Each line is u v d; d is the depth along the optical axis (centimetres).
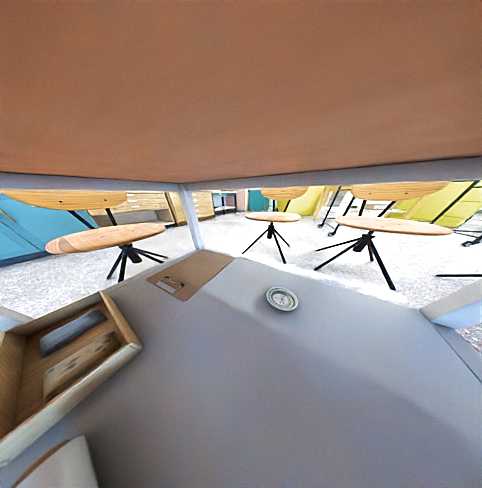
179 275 50.1
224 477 14.3
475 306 25.4
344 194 360.8
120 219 182.1
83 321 30.3
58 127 8.6
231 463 15.1
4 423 17.0
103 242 47.2
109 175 28.7
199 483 14.1
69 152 13.4
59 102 6.3
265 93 6.0
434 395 19.8
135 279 48.5
